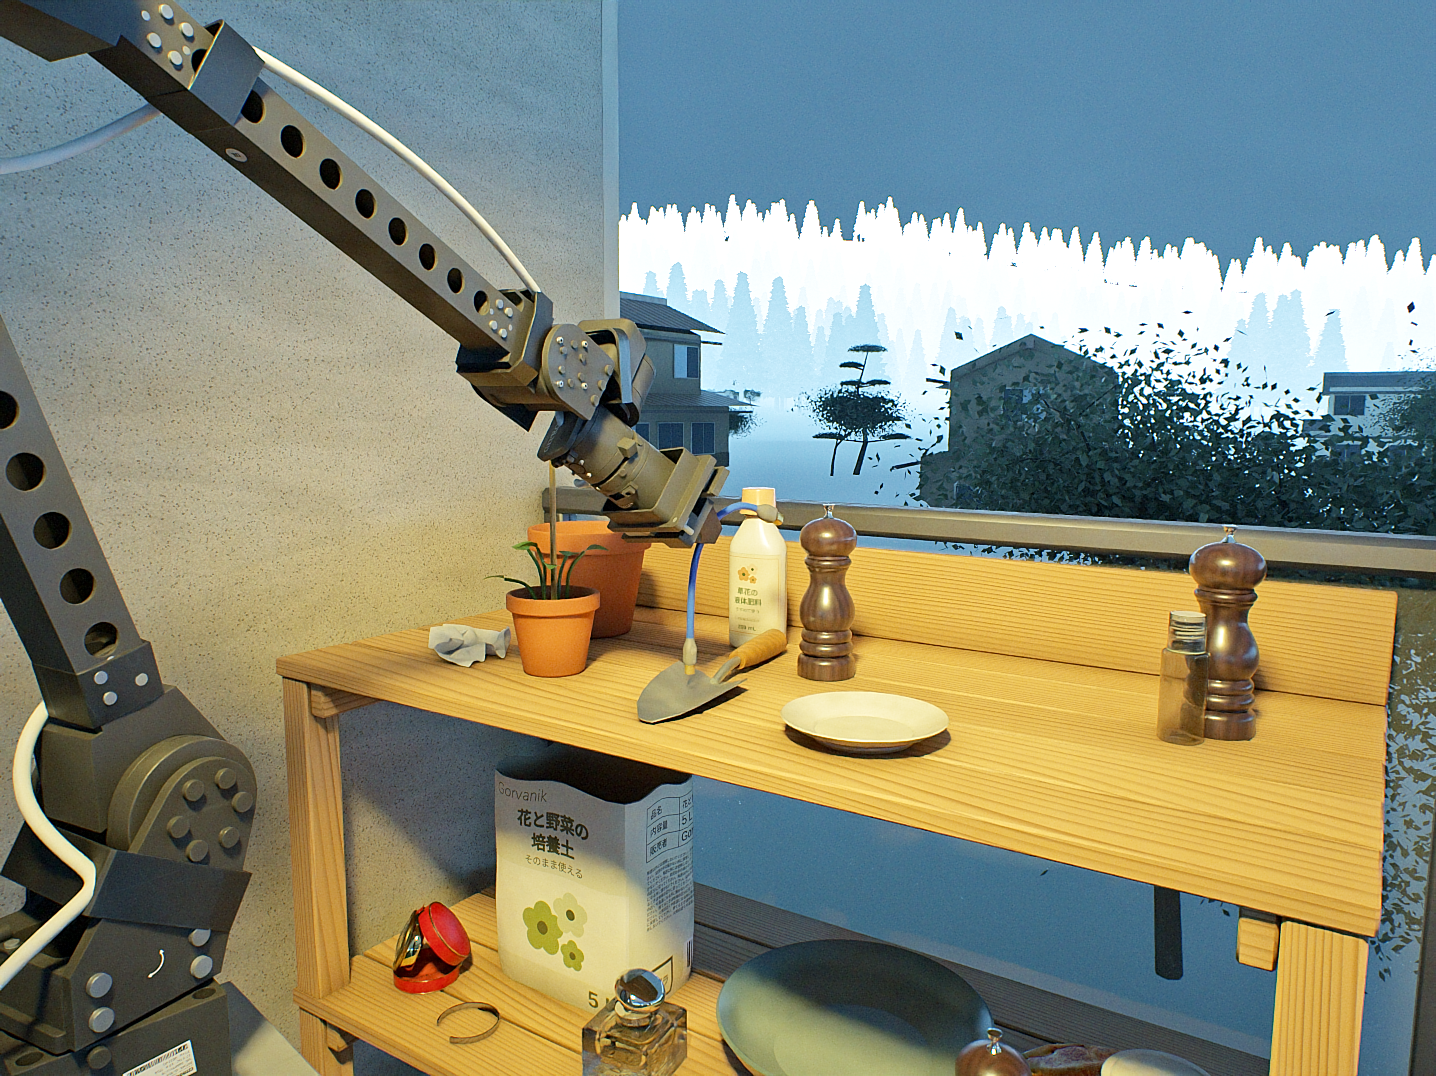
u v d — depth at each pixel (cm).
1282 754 75.9
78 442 92.4
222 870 48.9
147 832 45.8
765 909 126.4
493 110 130.8
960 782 69.8
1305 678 91.5
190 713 50.0
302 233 109.6
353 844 121.0
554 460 80.3
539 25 136.5
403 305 121.3
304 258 110.0
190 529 101.7
